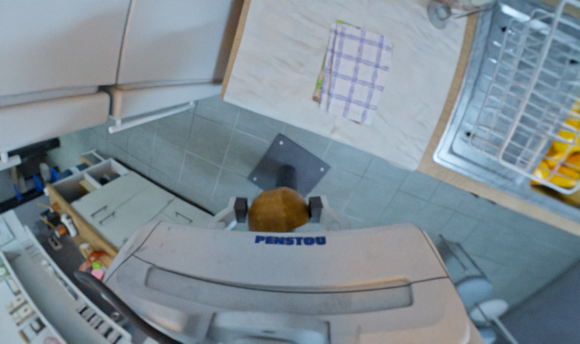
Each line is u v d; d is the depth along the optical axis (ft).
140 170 6.589
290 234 0.347
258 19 1.493
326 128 1.427
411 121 1.119
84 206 4.312
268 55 1.522
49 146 8.469
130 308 0.202
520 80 0.590
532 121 0.563
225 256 0.327
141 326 0.177
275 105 1.570
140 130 6.214
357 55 1.214
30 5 0.421
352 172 3.891
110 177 6.248
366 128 1.297
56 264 3.625
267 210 0.463
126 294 0.235
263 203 0.486
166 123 5.726
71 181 5.214
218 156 5.236
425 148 1.082
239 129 4.863
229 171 5.187
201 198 5.739
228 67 1.678
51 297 2.784
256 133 4.706
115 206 4.704
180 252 0.349
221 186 5.375
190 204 5.884
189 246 0.362
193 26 1.338
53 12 0.502
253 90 1.626
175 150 5.776
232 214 0.492
